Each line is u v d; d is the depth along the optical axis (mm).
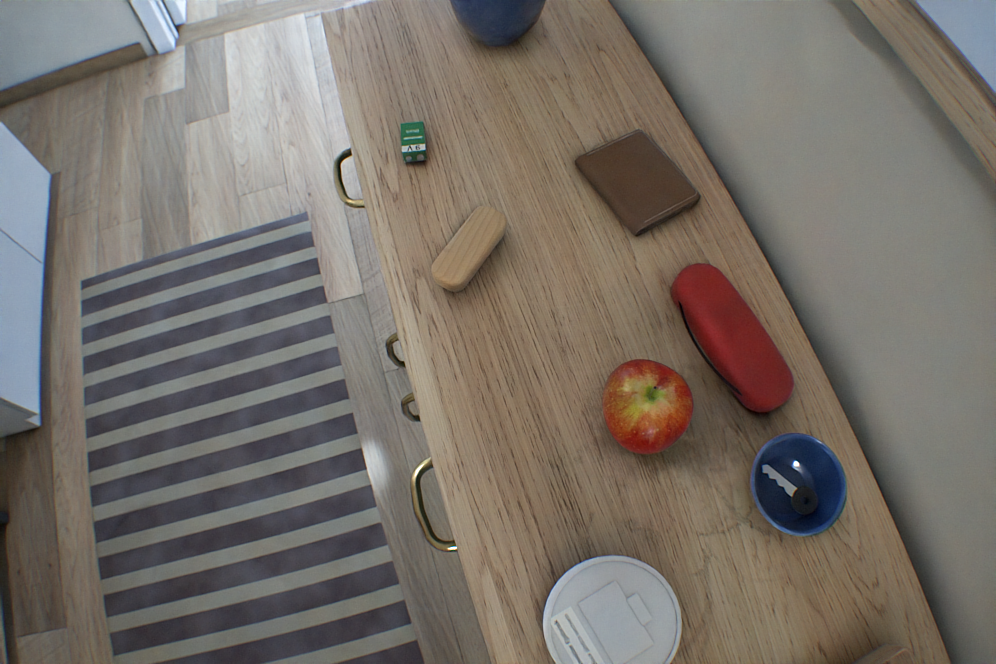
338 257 1583
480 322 575
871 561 481
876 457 526
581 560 485
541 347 565
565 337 570
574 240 615
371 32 746
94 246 1592
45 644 1142
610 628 429
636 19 753
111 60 1872
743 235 622
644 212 610
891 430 497
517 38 718
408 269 597
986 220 349
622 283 595
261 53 1921
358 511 1307
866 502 504
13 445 1339
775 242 609
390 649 1184
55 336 1470
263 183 1685
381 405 1417
